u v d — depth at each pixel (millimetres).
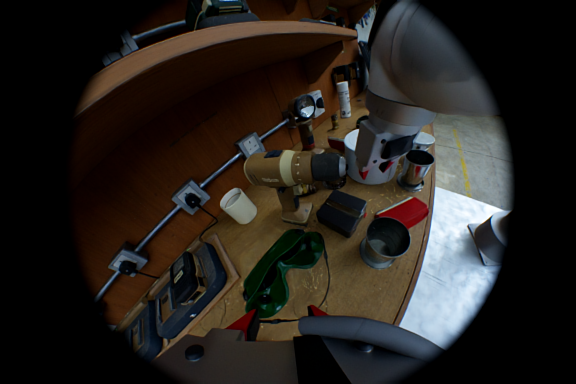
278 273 243
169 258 366
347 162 348
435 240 257
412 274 163
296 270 247
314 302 194
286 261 251
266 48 224
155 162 282
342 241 256
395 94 80
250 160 231
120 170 222
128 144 222
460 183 869
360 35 784
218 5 108
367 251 193
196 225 417
